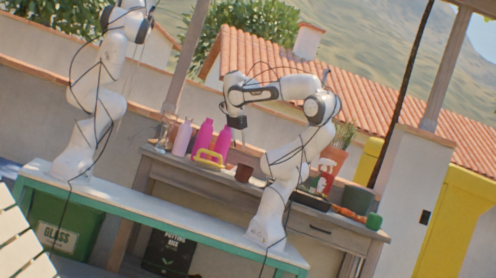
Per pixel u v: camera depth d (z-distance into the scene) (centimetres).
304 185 362.6
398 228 364.4
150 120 363.4
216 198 314.8
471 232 477.5
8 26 687.1
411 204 363.9
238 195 314.9
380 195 364.6
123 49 267.6
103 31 268.3
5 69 361.3
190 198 365.4
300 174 292.0
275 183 295.6
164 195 365.2
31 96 362.1
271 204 288.3
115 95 278.1
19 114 362.4
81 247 316.9
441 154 363.0
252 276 367.6
